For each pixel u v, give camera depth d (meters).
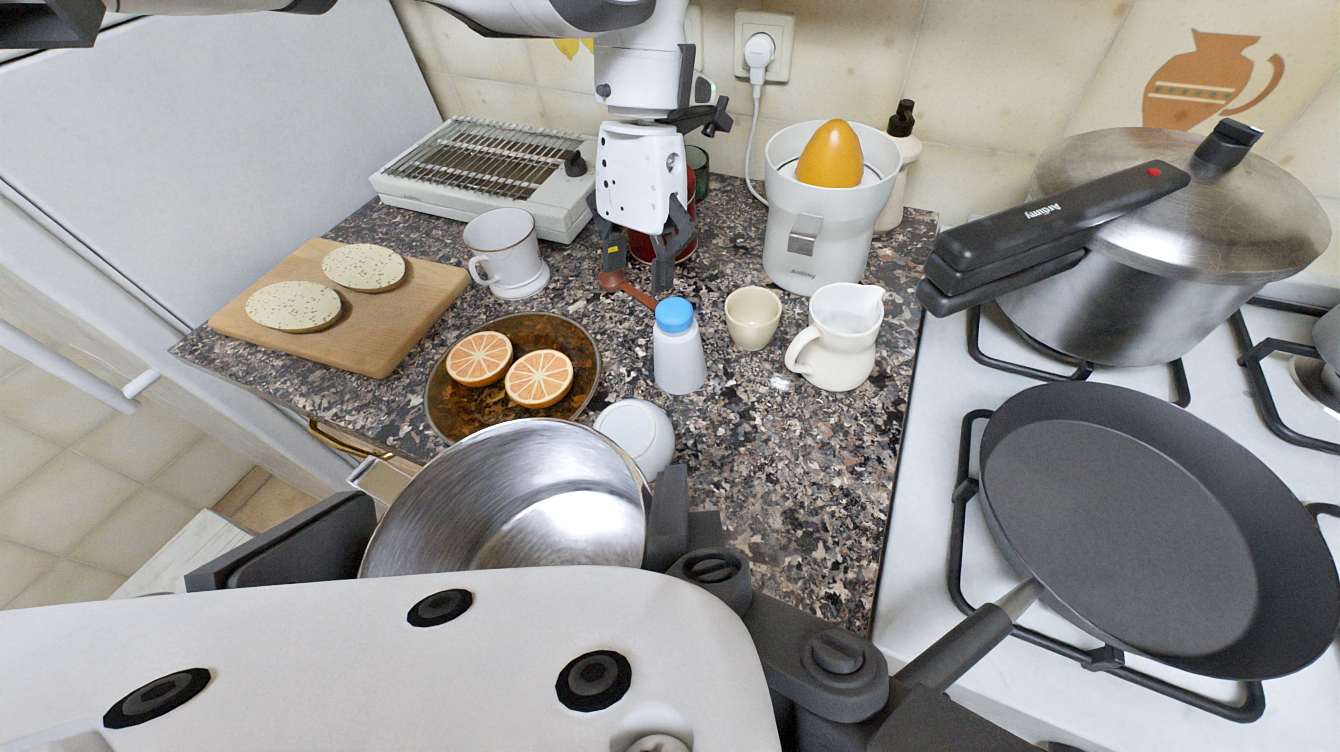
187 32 0.599
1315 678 0.373
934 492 0.479
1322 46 0.479
